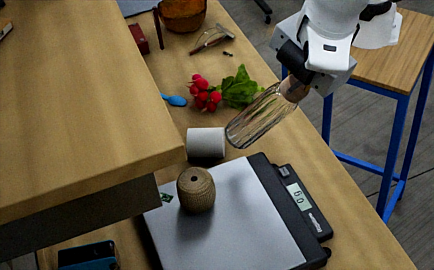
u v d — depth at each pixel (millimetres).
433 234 2049
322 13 768
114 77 628
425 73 1701
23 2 780
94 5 748
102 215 689
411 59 1444
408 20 1573
